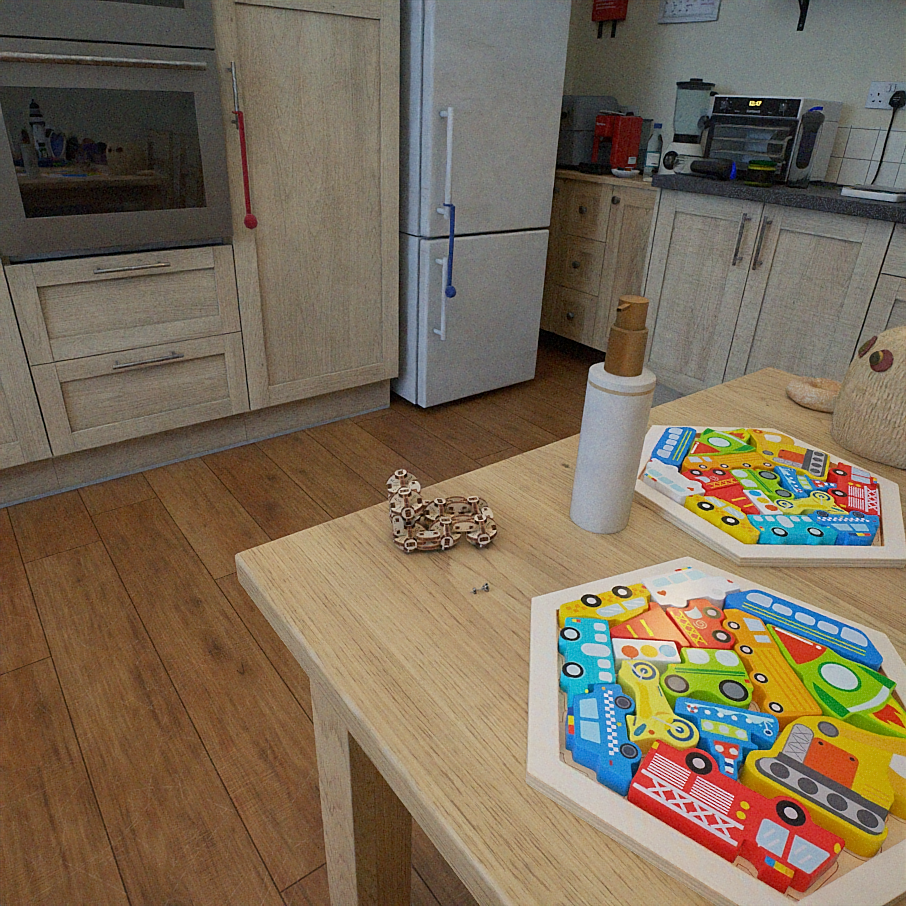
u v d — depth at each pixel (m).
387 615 0.489
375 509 0.617
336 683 0.430
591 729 0.383
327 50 1.924
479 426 2.540
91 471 2.036
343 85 1.994
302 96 1.933
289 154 1.976
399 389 2.675
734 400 0.892
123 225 1.746
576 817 0.353
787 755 0.370
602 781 0.366
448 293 2.301
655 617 0.471
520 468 0.698
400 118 2.219
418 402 2.586
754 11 2.492
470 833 0.343
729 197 2.185
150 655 1.433
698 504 0.612
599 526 0.592
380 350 2.464
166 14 1.618
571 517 0.613
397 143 2.170
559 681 0.434
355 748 0.574
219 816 1.114
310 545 0.562
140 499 1.987
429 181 2.190
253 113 1.868
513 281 2.594
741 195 2.108
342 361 2.380
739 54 2.580
